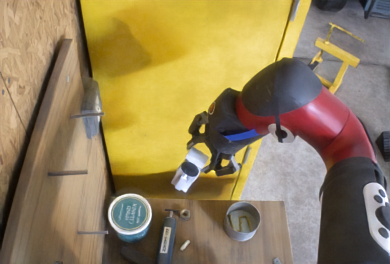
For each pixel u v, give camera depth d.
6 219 0.455
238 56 0.867
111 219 1.009
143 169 1.270
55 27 0.634
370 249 0.343
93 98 0.775
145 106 1.007
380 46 3.241
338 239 0.371
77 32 0.793
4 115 0.445
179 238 1.088
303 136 0.540
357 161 0.463
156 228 1.102
